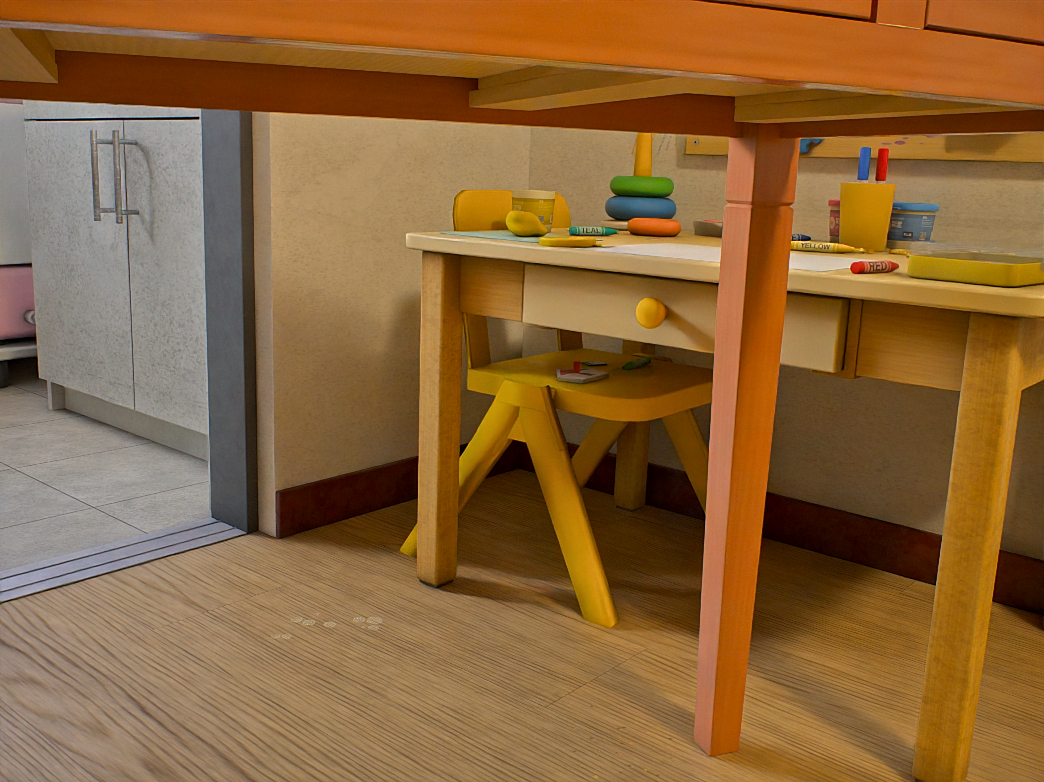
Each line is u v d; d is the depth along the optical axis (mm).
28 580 1370
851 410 1535
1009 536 1409
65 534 1550
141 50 667
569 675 1173
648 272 1087
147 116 1848
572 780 969
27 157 2180
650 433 1781
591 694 1132
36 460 1920
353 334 1625
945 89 412
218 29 304
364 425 1674
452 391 1358
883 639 1295
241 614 1299
